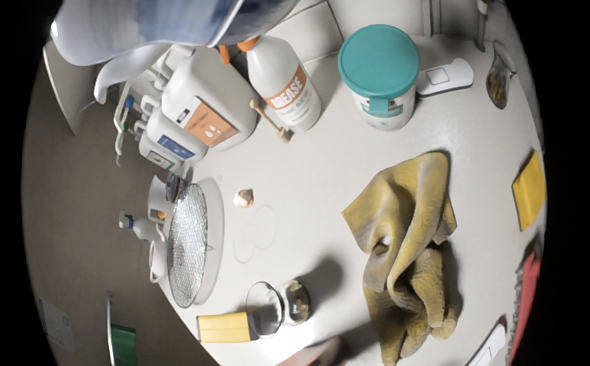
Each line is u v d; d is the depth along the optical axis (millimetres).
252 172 400
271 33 336
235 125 400
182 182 574
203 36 50
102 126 495
